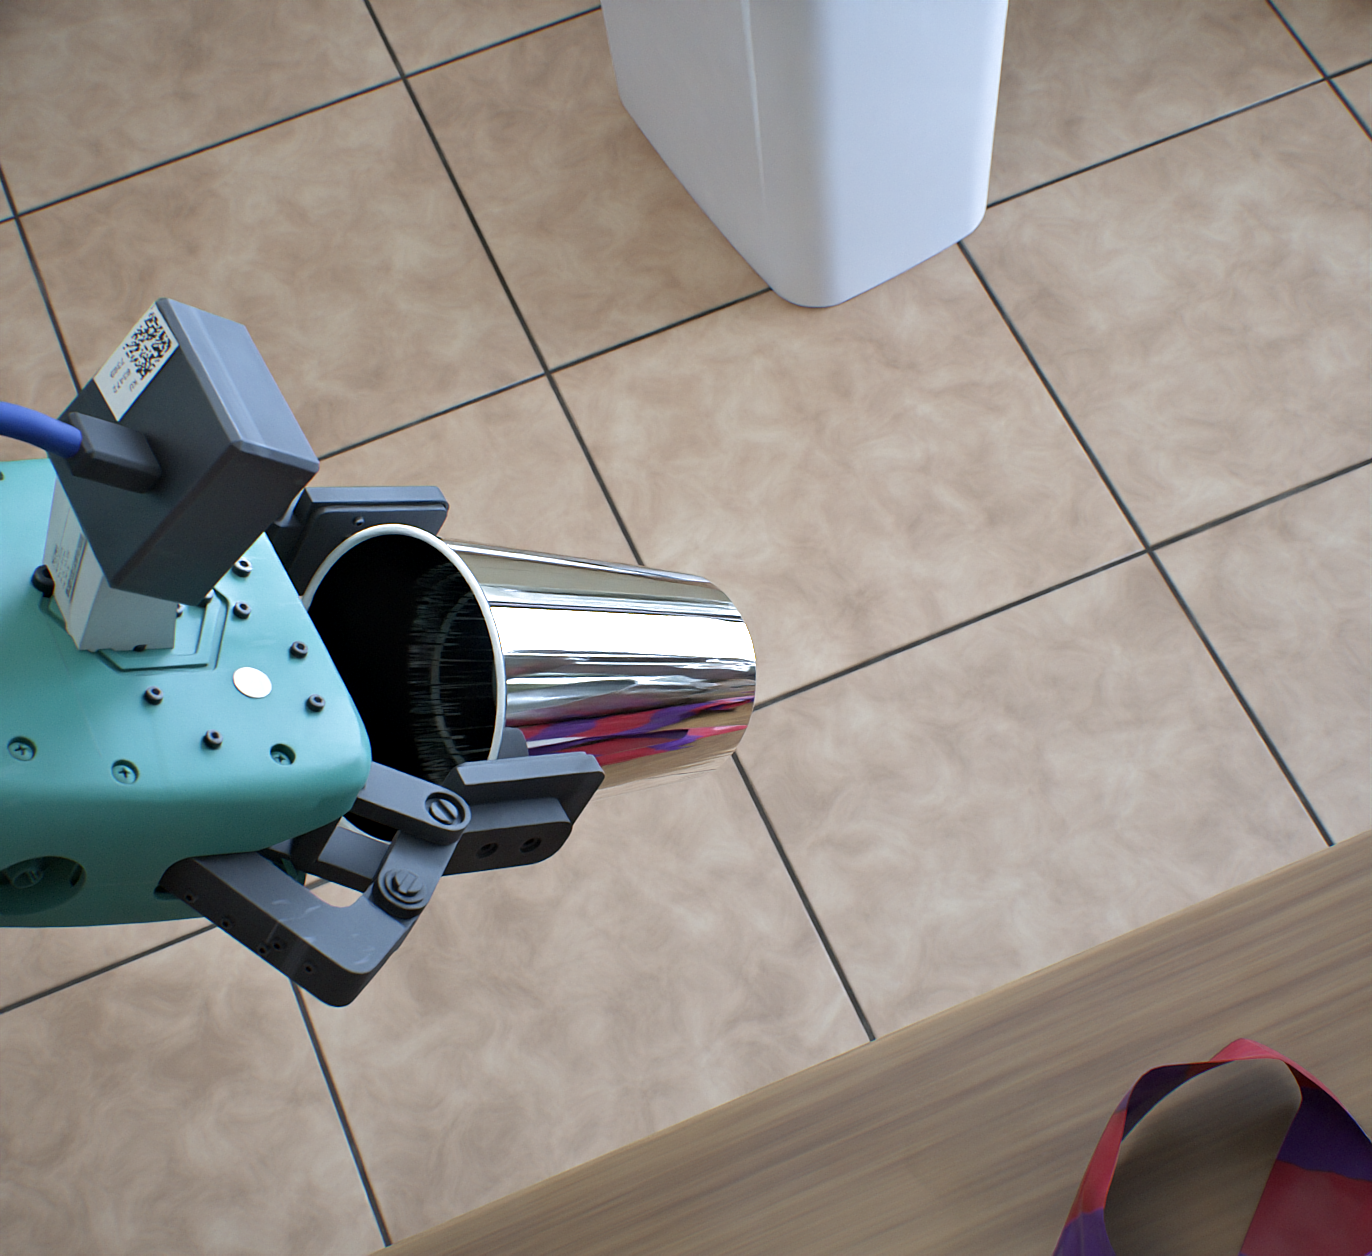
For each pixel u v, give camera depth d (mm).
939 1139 757
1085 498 1811
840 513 1820
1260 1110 754
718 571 1803
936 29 1695
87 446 457
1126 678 1735
